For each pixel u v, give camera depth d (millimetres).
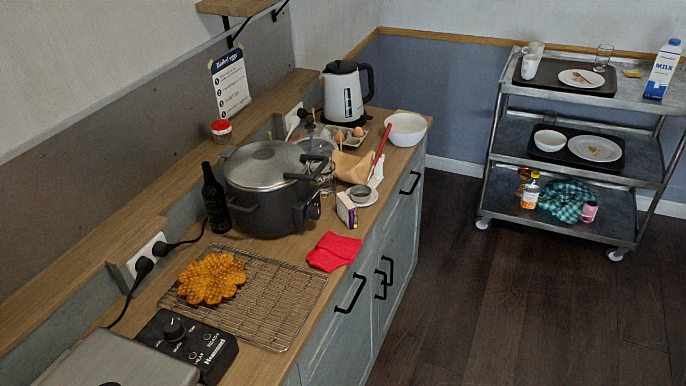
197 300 1083
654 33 2159
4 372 903
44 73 955
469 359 1966
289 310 1068
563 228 2333
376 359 1984
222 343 941
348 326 1418
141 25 1152
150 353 872
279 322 1042
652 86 1901
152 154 1274
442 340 2044
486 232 2577
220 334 959
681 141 1883
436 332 2078
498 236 2548
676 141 2390
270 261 1218
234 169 1208
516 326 2086
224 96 1507
